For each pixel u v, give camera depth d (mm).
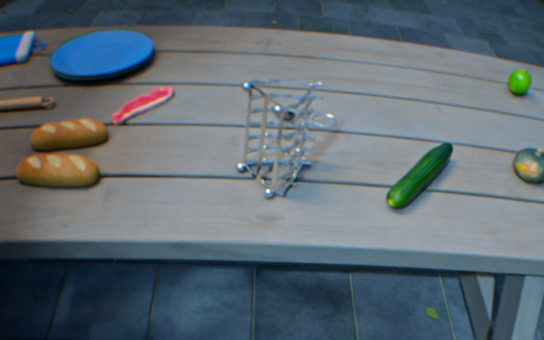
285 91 1011
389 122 1004
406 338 1669
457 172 945
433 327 1714
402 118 1022
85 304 1516
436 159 890
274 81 747
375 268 1816
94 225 721
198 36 1109
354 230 806
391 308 1727
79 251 717
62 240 697
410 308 1742
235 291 1652
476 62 1259
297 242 771
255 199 808
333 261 805
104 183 775
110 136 845
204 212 773
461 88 1150
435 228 843
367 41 1218
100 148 822
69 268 1583
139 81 961
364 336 1644
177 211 765
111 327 1490
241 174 838
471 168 961
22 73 932
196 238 740
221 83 997
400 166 923
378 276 1797
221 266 1700
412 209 860
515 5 3885
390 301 1744
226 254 766
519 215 907
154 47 1053
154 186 788
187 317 1563
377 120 1001
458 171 947
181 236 738
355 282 1763
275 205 808
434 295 1795
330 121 970
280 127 727
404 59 1190
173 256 754
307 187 845
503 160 1000
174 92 952
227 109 942
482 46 3153
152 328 1517
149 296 1579
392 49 1213
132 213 747
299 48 1137
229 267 1704
